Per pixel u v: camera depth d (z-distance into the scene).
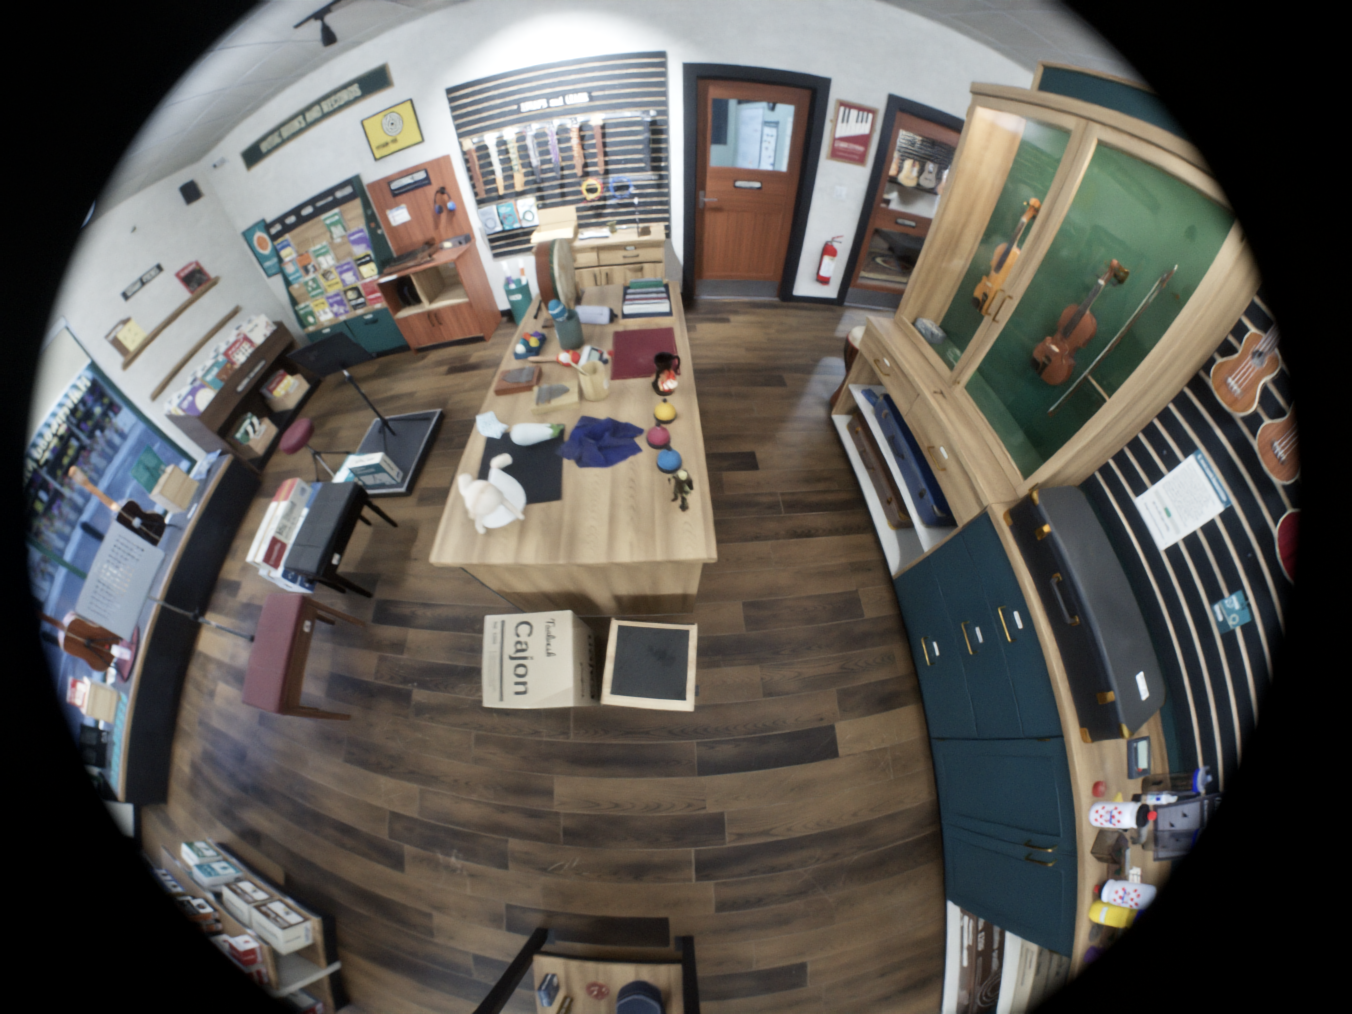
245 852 0.687
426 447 2.262
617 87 1.676
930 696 1.190
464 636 1.581
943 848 0.898
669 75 1.620
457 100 1.563
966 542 1.073
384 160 1.805
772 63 1.498
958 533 1.118
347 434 2.480
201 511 1.569
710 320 3.097
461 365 2.883
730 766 1.252
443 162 1.956
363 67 1.097
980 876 0.612
